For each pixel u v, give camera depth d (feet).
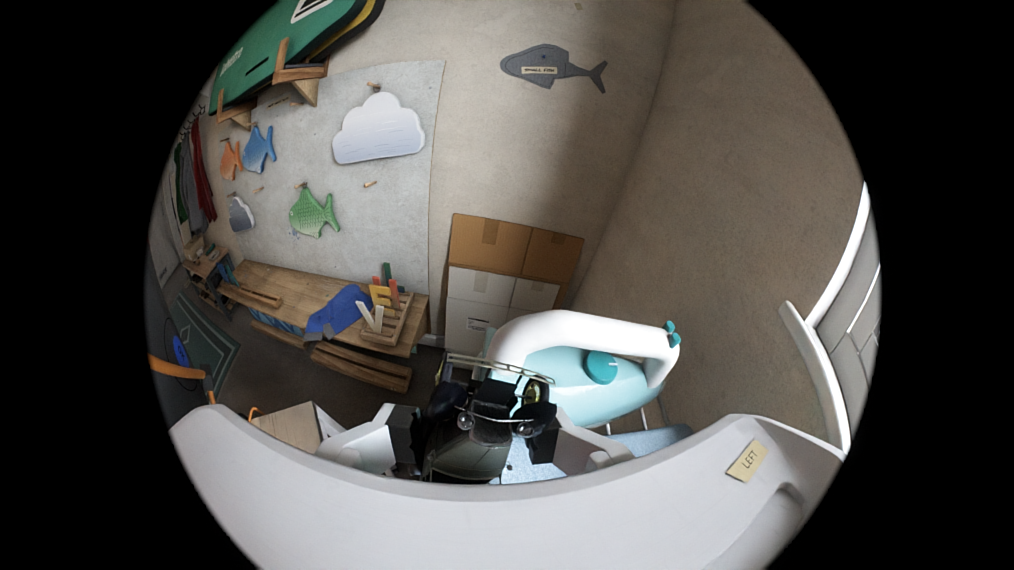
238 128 1.021
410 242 2.685
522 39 1.299
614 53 1.299
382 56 1.271
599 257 2.726
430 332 3.874
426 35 1.197
